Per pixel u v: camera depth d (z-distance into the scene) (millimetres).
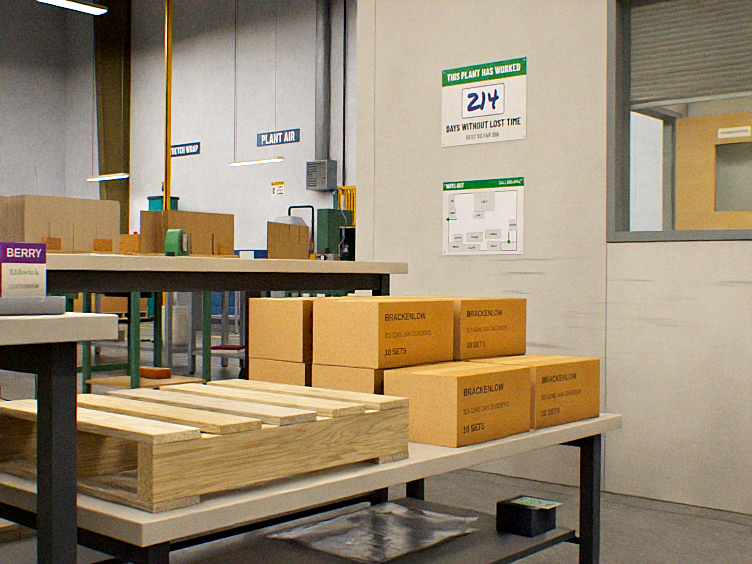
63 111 21586
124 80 20040
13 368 1390
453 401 2014
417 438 2073
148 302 18536
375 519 2611
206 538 2439
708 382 3593
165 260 2289
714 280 3580
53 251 2228
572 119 3967
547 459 4039
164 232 2551
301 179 16774
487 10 4240
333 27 16292
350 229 15296
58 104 21488
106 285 2218
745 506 3500
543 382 2284
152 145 19540
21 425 1779
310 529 2502
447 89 4377
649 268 3747
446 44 4385
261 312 2395
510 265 4161
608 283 3860
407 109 4531
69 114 21537
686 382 3648
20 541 2355
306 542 2379
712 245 3585
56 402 1319
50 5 21307
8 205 2272
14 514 1700
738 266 3521
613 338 3846
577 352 3950
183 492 1481
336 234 7555
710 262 3590
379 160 4642
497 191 4201
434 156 4428
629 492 3798
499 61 4195
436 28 4422
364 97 4705
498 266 4200
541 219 4061
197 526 1456
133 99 19970
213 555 2259
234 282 2511
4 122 20513
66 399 1331
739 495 3515
